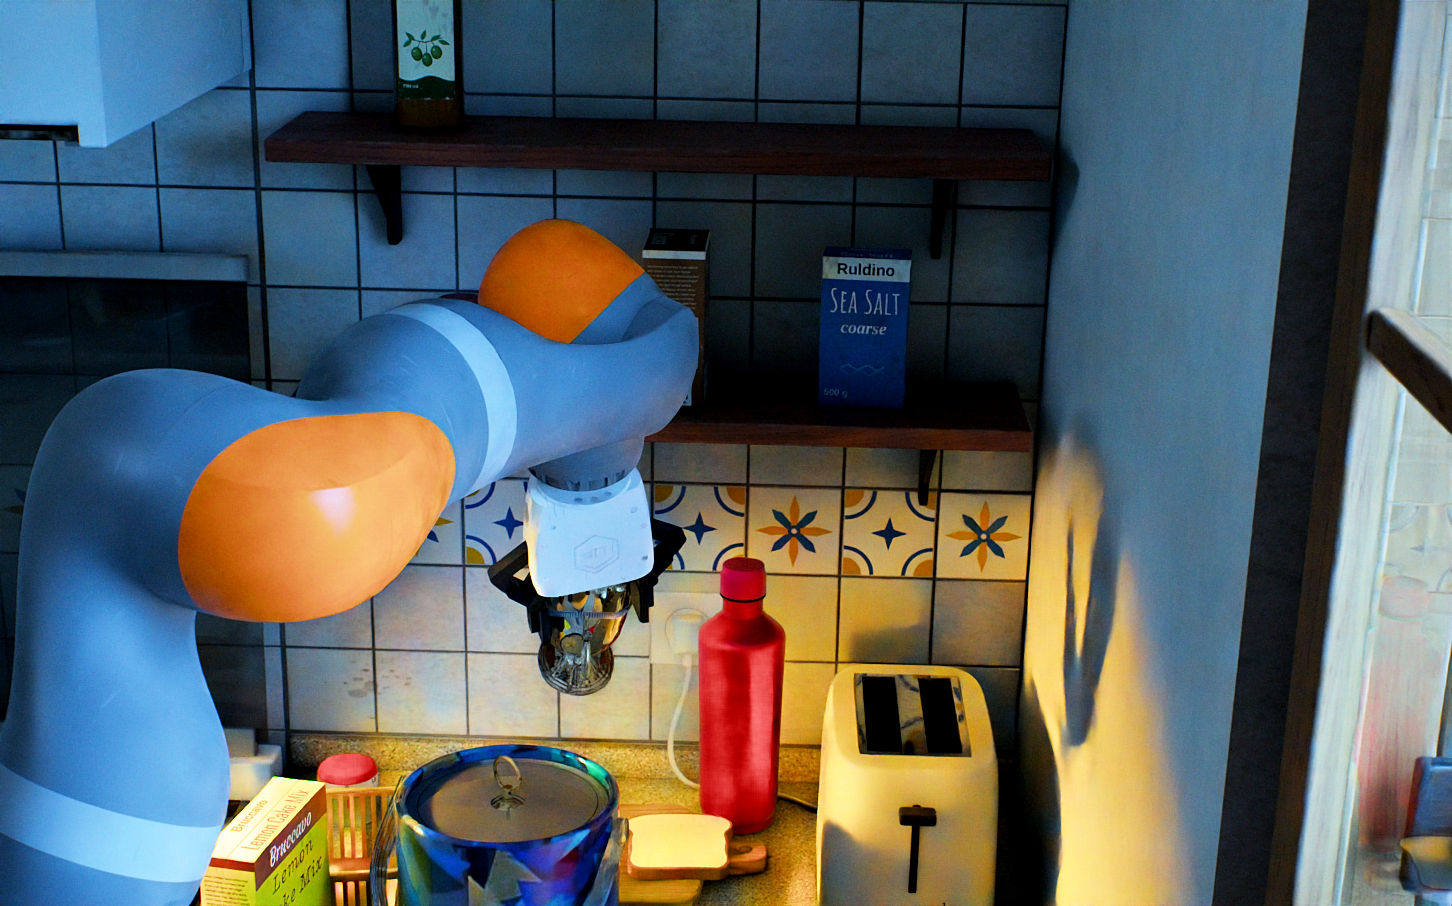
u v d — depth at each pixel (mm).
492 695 2264
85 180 2090
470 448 1337
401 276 2115
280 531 1156
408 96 1936
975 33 2025
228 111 2065
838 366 2026
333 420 1211
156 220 2102
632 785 2265
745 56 2037
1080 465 1856
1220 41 1308
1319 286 1139
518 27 2032
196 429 1176
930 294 2109
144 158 2082
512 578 1705
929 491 2178
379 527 1191
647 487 2183
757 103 2054
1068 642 1900
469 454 1337
